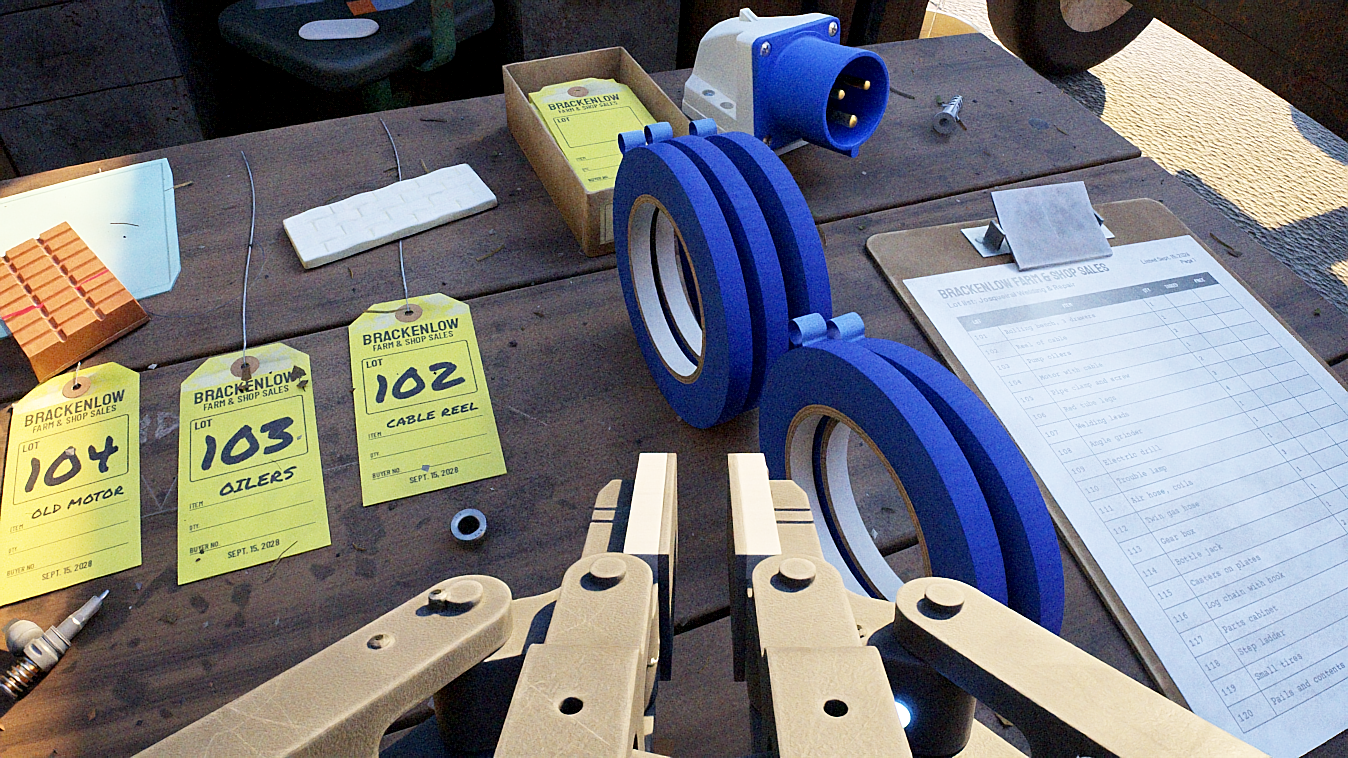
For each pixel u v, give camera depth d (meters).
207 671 0.274
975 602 0.100
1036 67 2.454
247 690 0.271
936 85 0.628
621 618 0.099
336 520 0.323
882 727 0.074
